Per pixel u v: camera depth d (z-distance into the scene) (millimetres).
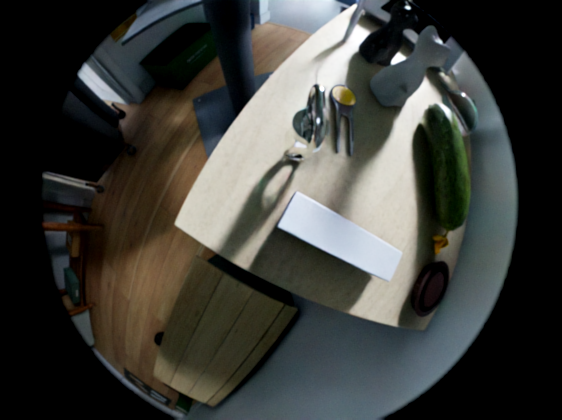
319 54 150
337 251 105
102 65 415
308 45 151
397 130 146
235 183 131
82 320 545
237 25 354
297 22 1212
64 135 316
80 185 751
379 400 95
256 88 1068
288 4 1272
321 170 136
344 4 1389
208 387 455
